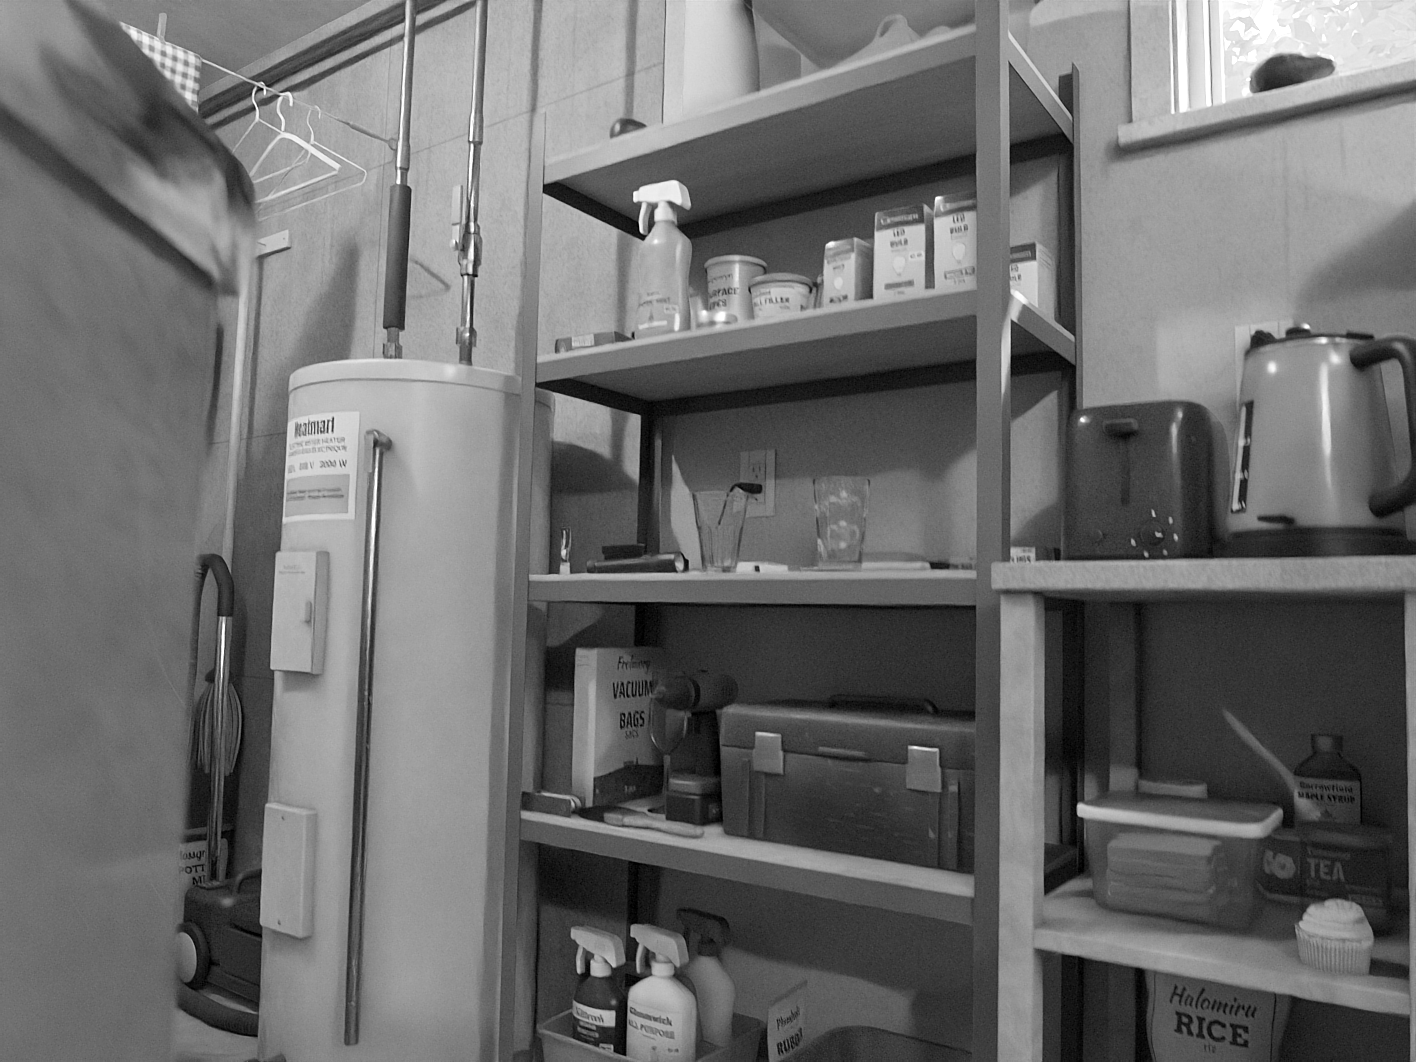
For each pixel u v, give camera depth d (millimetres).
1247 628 1354
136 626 244
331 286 2564
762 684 1771
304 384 1710
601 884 1935
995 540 1202
